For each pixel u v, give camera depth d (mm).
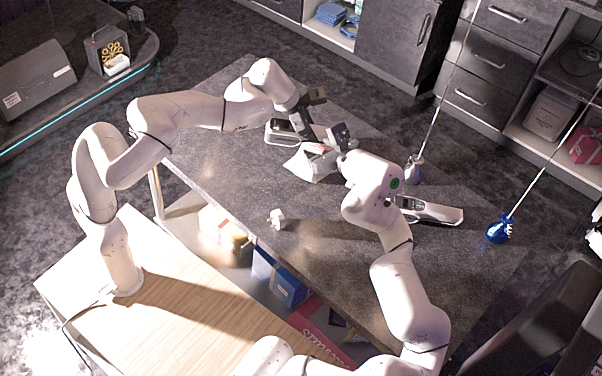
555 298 922
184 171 1561
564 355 765
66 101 2802
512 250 1255
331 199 1435
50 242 2337
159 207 2033
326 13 2988
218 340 1370
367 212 963
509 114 2240
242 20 3362
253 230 1396
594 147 2048
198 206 2139
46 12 3482
